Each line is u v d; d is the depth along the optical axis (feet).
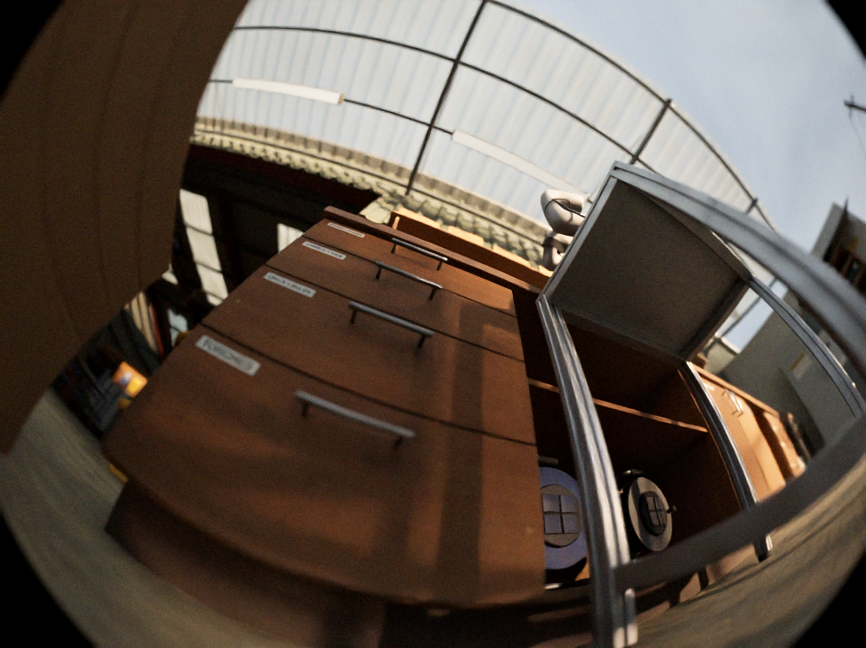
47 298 0.260
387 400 1.313
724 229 0.742
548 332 2.032
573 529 1.588
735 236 0.685
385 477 1.013
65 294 0.339
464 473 1.148
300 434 1.008
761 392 7.661
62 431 0.933
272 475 0.829
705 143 6.341
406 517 0.908
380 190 9.579
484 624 0.749
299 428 1.026
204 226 15.974
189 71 0.410
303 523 0.744
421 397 1.403
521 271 6.439
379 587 0.655
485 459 1.241
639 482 2.202
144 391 0.755
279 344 1.295
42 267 0.219
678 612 0.618
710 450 2.159
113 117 0.270
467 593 0.713
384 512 0.896
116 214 0.468
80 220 0.323
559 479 1.996
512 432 1.424
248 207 14.448
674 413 2.947
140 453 0.582
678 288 2.135
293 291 1.615
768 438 3.337
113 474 1.752
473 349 1.846
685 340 2.458
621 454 2.529
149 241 0.703
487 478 1.162
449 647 0.628
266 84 6.935
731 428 2.426
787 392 6.164
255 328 1.297
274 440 0.937
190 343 1.043
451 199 11.979
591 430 1.270
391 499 0.948
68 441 0.900
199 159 8.473
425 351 1.670
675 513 2.159
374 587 0.649
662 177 1.161
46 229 0.203
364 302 1.798
